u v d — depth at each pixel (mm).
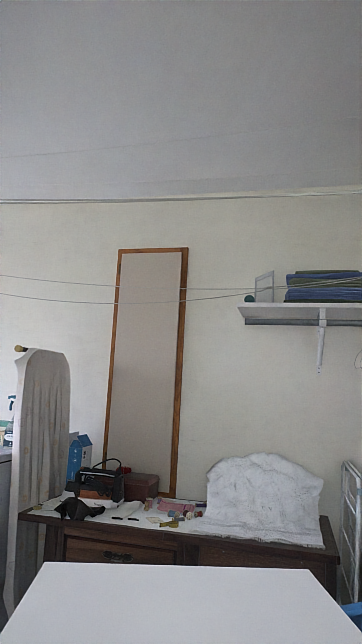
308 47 1454
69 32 1444
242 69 1569
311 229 2396
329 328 2294
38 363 2199
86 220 2737
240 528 1767
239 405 2342
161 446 2372
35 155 2245
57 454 2331
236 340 2400
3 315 2773
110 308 2606
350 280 1858
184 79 1636
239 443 2312
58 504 1997
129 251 2614
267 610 623
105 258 2665
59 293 2702
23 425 2051
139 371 2466
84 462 2232
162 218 2617
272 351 2345
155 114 1855
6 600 1932
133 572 727
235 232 2496
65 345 2638
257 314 2302
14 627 547
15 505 1976
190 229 2564
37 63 1593
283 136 1965
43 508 1935
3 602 2023
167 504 2077
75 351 2617
